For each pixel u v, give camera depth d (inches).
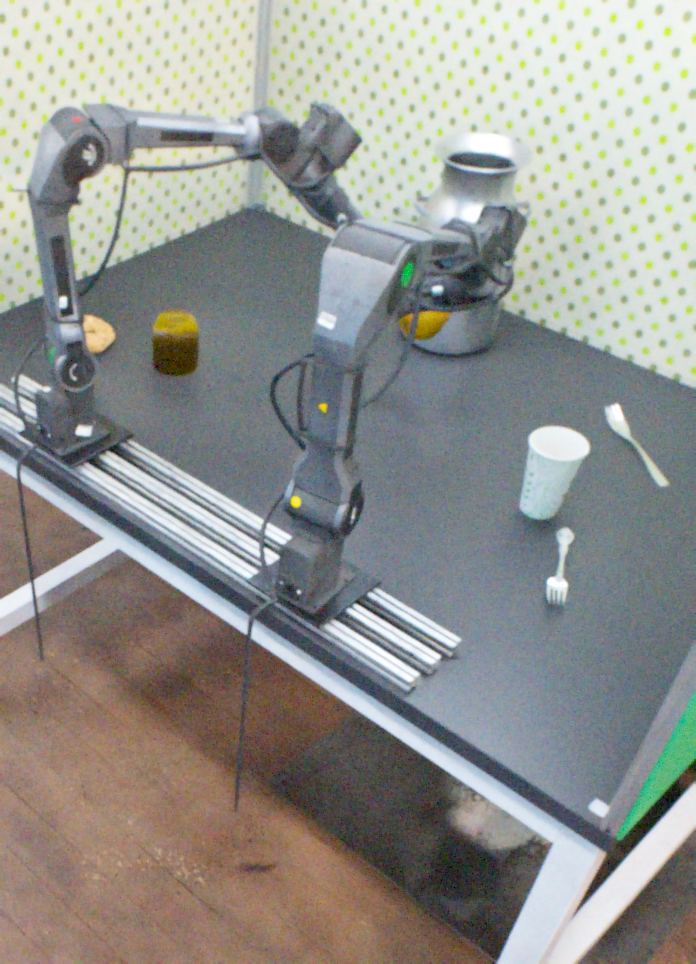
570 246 70.18
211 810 88.07
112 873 83.93
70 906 81.93
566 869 49.35
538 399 68.25
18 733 93.65
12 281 74.80
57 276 55.45
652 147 63.34
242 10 75.98
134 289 77.95
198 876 83.76
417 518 60.03
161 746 92.67
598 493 61.62
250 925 80.84
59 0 65.61
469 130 70.96
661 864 74.99
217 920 81.16
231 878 83.64
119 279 78.98
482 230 50.04
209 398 68.24
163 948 79.52
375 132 76.09
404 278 42.93
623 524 59.71
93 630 102.39
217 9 74.39
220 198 84.70
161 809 88.12
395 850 85.24
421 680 51.60
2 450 66.22
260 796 89.05
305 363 45.19
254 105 81.48
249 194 86.45
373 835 86.22
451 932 80.49
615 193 66.30
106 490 61.10
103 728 94.04
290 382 69.54
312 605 53.38
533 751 48.63
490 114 69.36
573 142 66.50
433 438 65.30
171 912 81.59
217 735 93.54
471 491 61.72
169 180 79.91
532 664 52.35
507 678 51.71
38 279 76.32
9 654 100.18
